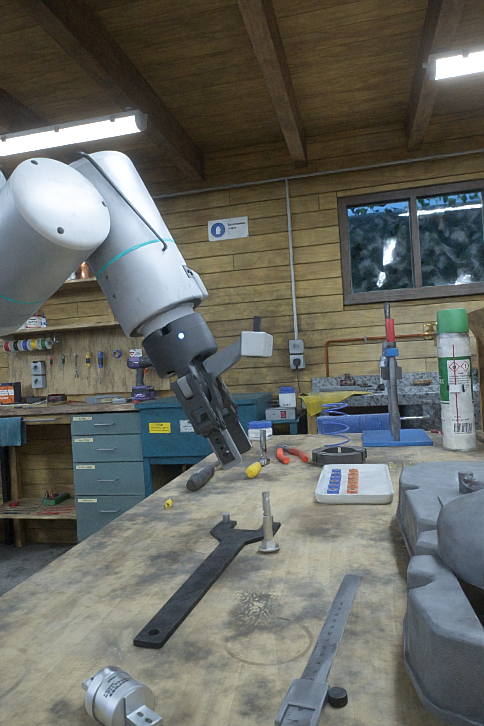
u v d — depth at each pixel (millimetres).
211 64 2120
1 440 2794
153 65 2102
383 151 2779
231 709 312
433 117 2717
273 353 2934
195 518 702
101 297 3177
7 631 424
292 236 2898
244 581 492
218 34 1928
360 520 650
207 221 3013
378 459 1010
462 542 332
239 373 2981
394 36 2007
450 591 311
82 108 2411
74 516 2806
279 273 2919
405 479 588
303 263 2894
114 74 1901
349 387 2652
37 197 462
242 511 721
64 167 503
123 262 538
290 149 2616
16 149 2257
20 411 2817
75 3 1650
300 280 2894
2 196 472
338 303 2846
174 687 337
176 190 3054
